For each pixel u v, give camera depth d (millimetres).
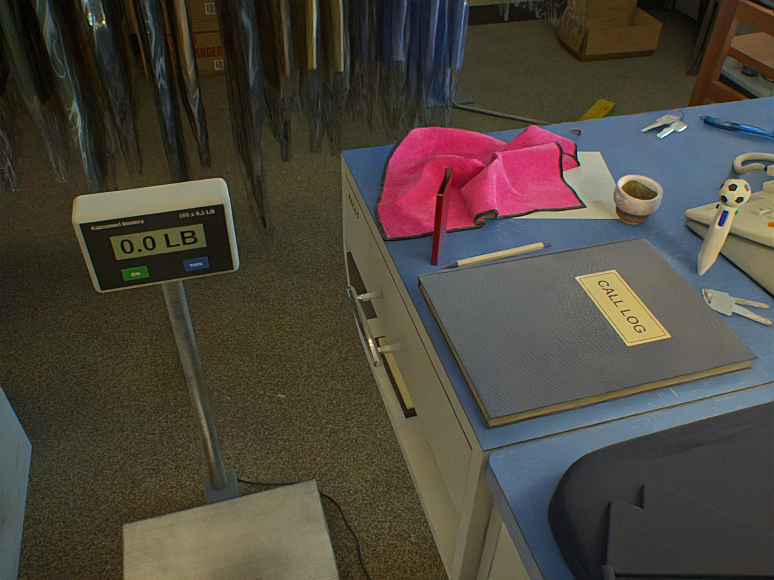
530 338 691
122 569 1324
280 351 1873
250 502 1436
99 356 1844
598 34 3305
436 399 727
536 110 2986
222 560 1339
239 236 2258
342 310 2001
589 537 506
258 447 1635
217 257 1066
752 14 1420
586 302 733
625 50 3384
